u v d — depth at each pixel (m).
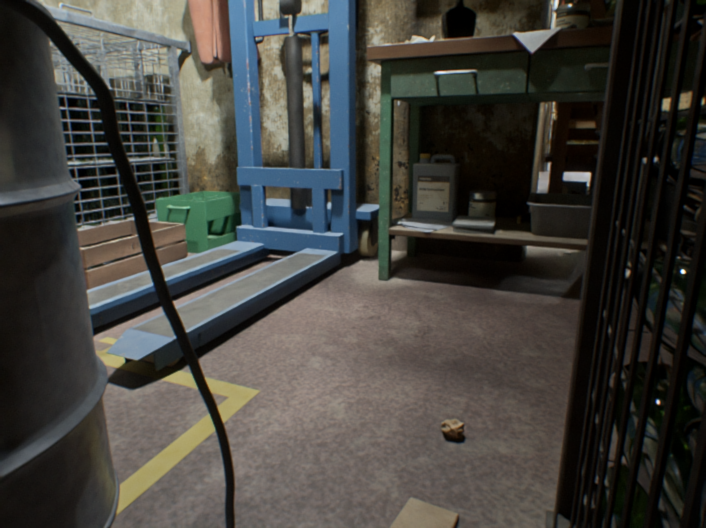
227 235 2.464
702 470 0.192
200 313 1.295
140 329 1.188
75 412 0.606
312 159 2.472
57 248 0.577
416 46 1.601
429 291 1.761
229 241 2.487
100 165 2.172
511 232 1.759
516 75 1.517
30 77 0.529
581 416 0.615
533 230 1.702
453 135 2.159
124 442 0.890
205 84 2.631
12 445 0.522
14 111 0.503
